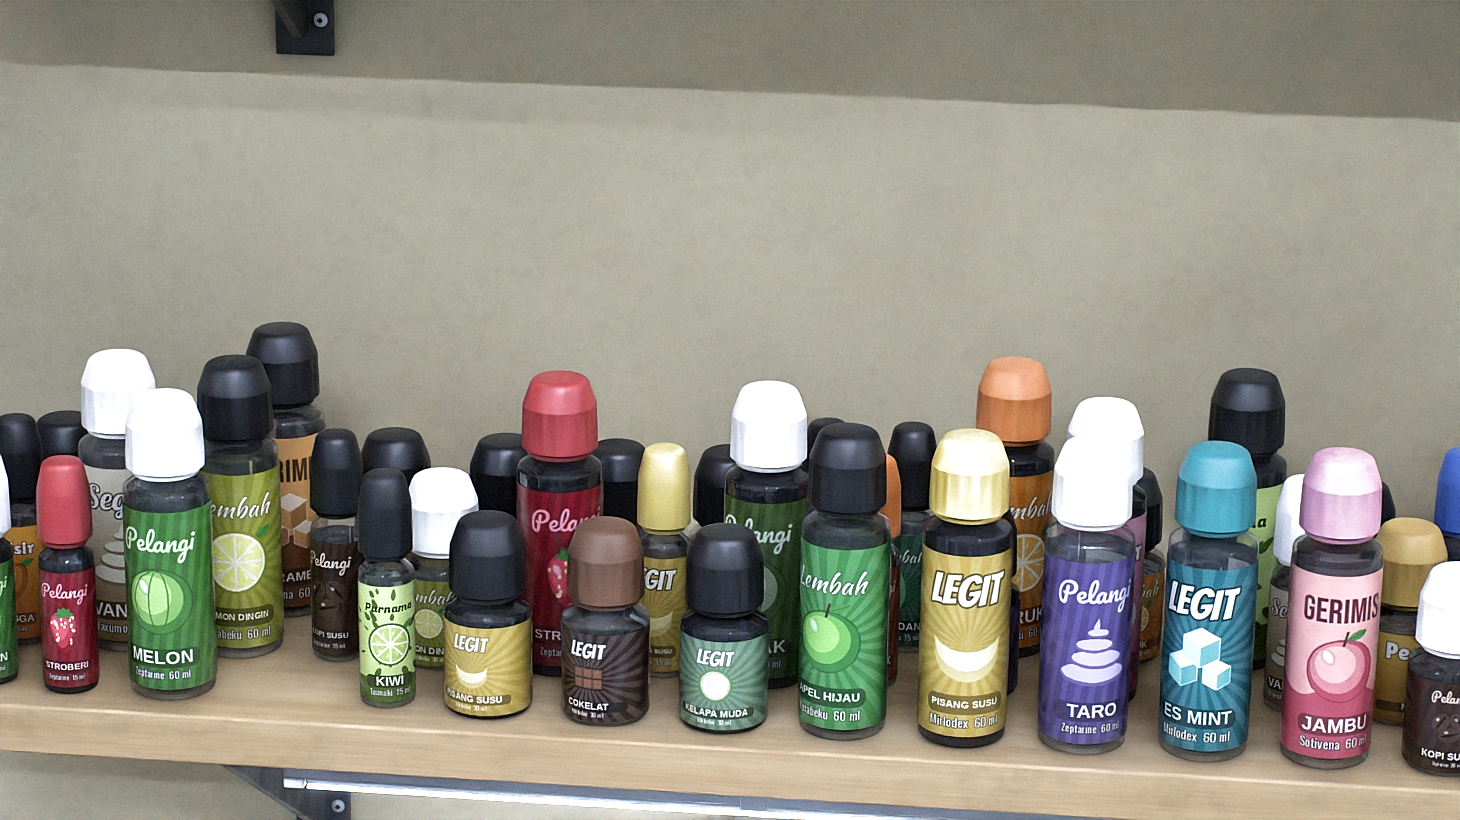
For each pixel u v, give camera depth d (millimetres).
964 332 1547
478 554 1401
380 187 1558
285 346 1484
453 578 1410
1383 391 1533
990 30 1506
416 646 1464
